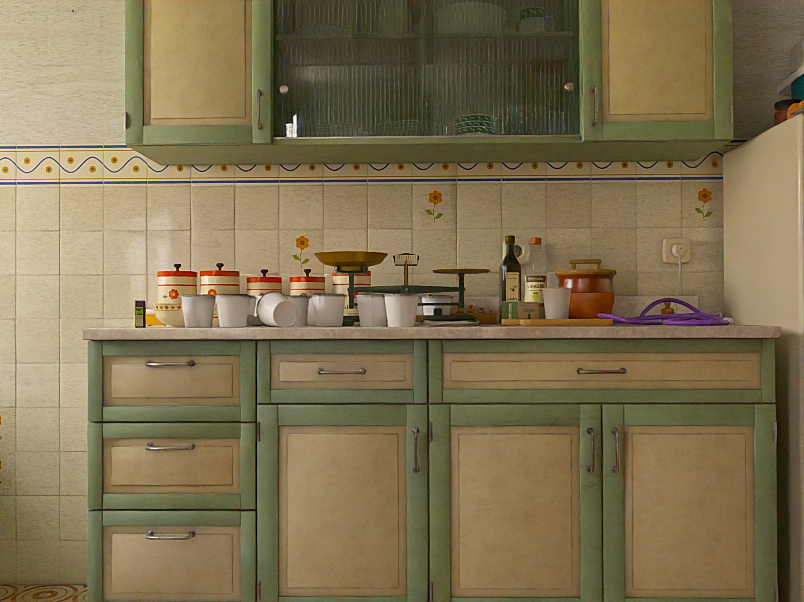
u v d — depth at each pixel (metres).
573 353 2.052
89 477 2.070
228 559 2.063
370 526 2.055
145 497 2.066
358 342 2.057
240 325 2.120
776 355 2.190
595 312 2.424
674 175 2.635
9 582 2.673
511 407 2.046
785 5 2.636
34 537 2.672
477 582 2.048
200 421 2.066
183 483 2.068
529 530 2.046
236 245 2.666
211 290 2.487
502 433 2.054
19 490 2.675
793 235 2.088
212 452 2.067
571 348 2.044
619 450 2.002
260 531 2.058
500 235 2.646
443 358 2.059
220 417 2.064
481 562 2.048
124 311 2.673
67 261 2.679
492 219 2.647
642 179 2.637
